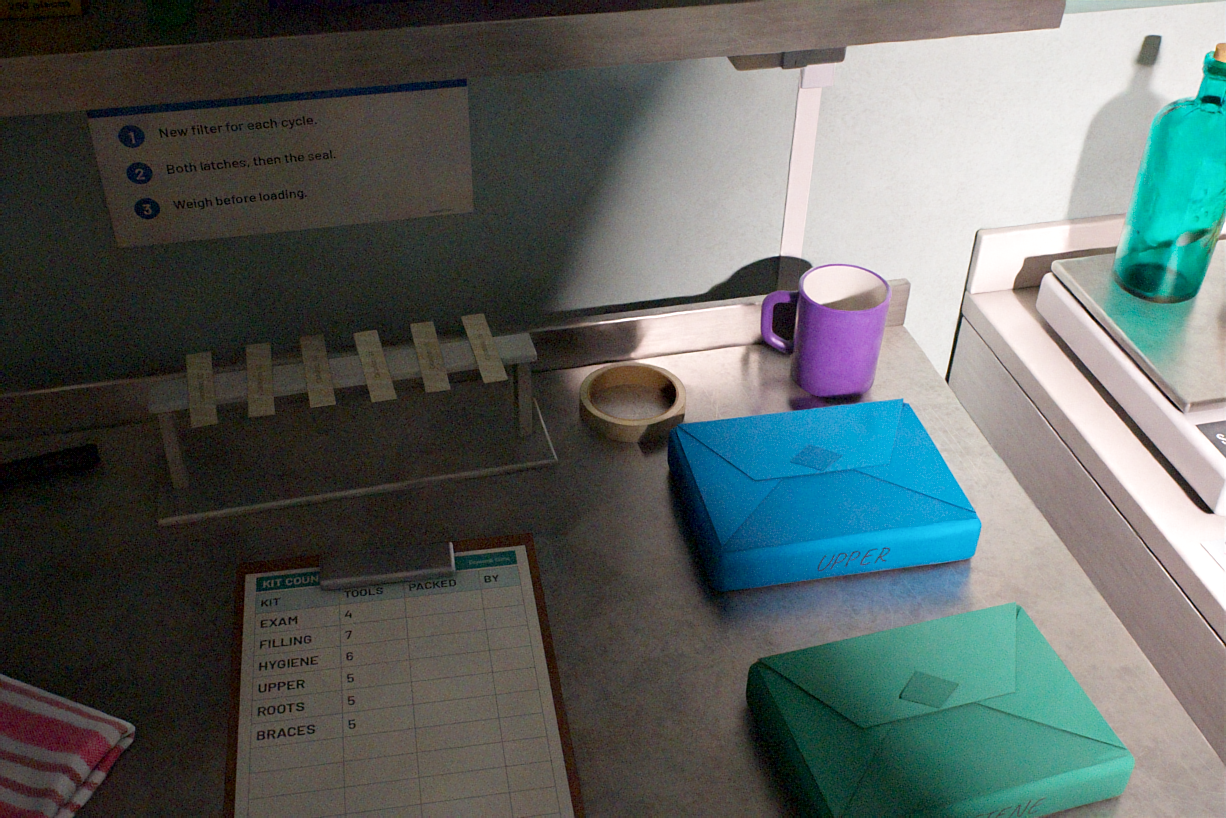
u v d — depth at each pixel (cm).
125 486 111.5
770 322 123.5
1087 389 127.9
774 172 127.2
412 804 87.6
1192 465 114.5
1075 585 104.8
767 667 92.6
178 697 94.5
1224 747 108.8
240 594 101.9
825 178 129.0
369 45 83.1
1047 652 93.8
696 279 132.5
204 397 104.9
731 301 126.6
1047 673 92.4
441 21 86.9
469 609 101.0
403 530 108.1
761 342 129.5
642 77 118.0
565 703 94.8
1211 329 123.7
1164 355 120.4
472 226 123.0
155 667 96.6
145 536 106.9
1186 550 111.1
